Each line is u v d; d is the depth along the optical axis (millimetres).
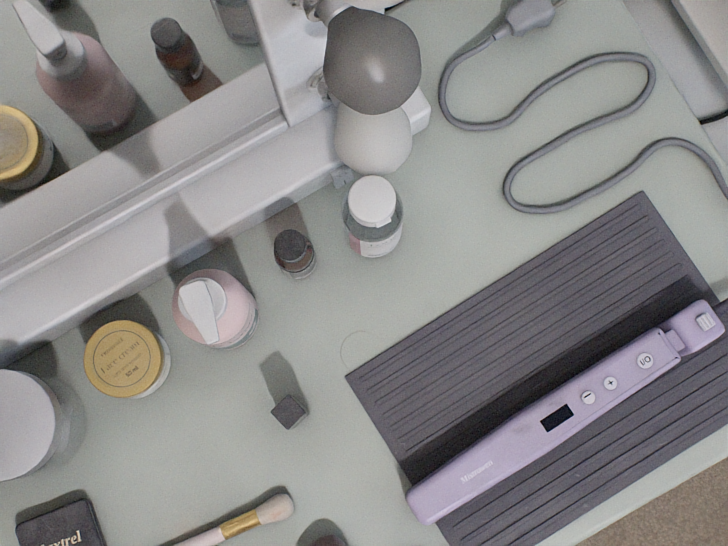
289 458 934
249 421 939
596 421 928
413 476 927
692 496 1668
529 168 960
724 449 928
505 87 970
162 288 954
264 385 942
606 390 892
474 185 959
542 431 889
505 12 978
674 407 928
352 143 800
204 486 933
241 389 942
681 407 930
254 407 940
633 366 894
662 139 961
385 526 926
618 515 924
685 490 1669
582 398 890
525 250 952
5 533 931
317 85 820
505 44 974
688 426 928
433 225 956
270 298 951
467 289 949
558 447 927
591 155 961
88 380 946
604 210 954
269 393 941
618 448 927
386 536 925
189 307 785
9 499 935
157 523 930
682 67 1297
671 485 926
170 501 932
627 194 956
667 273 942
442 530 921
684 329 897
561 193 957
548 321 941
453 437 930
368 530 926
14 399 849
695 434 927
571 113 965
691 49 1299
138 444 938
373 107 643
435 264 952
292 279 953
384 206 806
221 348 914
